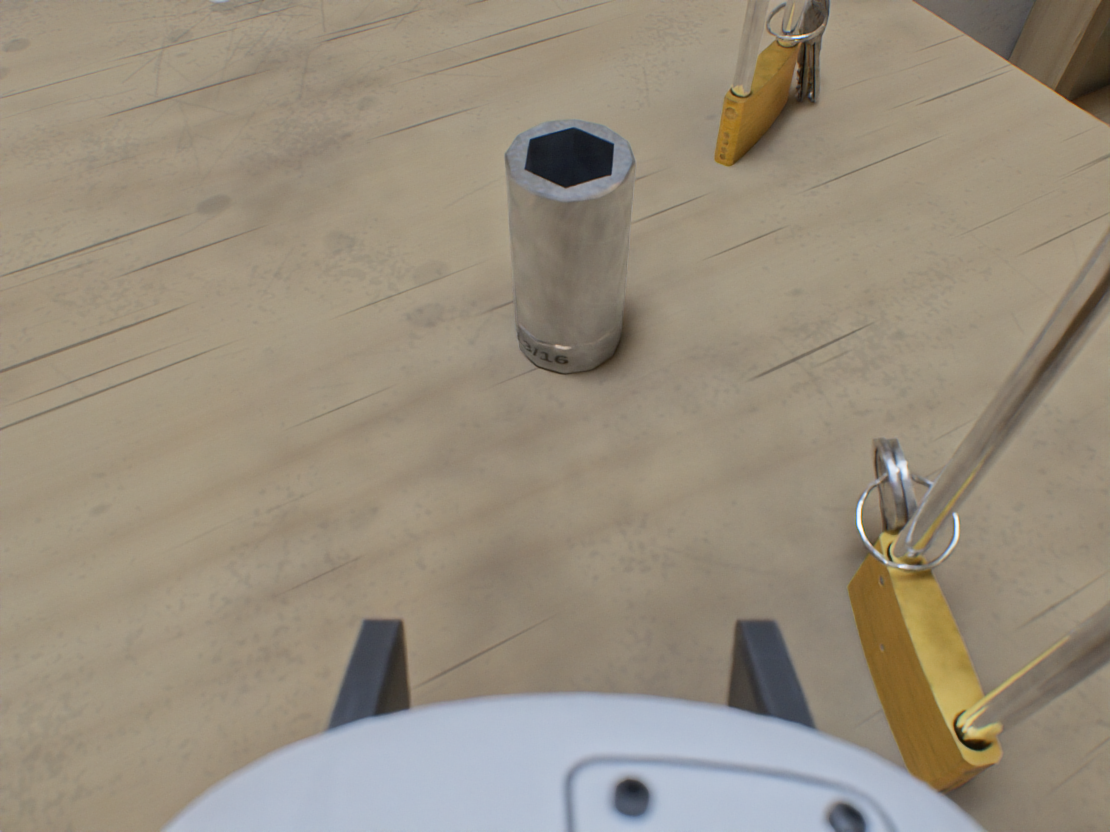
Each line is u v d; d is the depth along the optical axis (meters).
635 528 0.213
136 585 0.203
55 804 0.174
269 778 0.057
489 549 0.209
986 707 0.147
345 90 0.328
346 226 0.281
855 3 0.368
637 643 0.195
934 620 0.171
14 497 0.218
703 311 0.258
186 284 0.264
